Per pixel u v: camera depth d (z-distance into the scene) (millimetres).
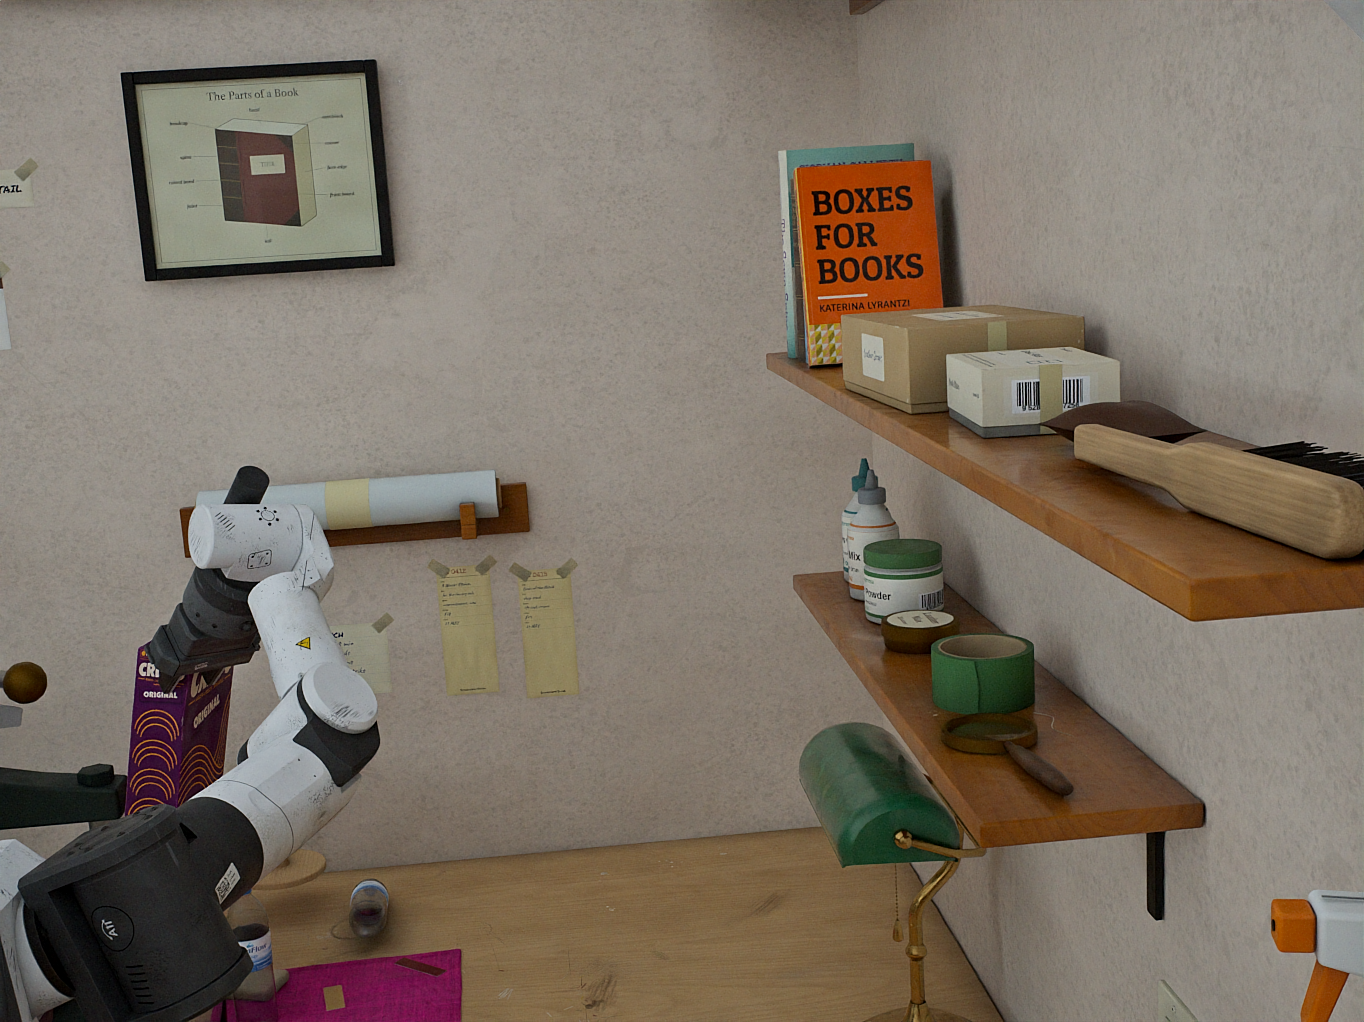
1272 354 1006
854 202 1706
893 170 1711
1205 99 1076
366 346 2176
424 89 2122
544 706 2292
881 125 2057
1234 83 1030
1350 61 884
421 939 2061
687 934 2030
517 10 2115
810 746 1746
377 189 2111
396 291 2167
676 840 2339
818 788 1654
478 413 2207
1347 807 952
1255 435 1039
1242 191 1031
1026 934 1666
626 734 2312
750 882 2177
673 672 2301
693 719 2317
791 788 2351
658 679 2301
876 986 1864
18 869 1224
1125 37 1209
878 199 1708
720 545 2274
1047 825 1154
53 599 2197
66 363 2142
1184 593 692
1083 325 1286
